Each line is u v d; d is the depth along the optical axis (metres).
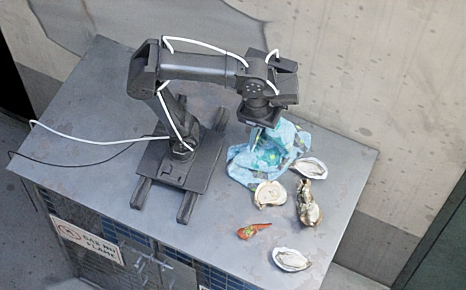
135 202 2.023
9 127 3.176
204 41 2.076
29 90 2.883
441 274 2.611
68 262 2.785
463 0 1.536
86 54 2.262
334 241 2.009
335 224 2.030
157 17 2.083
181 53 1.699
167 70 1.682
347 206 2.054
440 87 1.790
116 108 2.181
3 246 2.942
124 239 2.161
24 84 2.858
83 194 2.059
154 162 2.065
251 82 1.687
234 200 2.057
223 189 2.072
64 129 2.148
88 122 2.159
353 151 2.129
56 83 2.724
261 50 1.991
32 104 2.982
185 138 1.932
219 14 1.944
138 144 2.130
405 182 2.211
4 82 2.928
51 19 2.357
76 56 2.485
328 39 1.831
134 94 1.747
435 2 1.575
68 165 2.097
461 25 1.595
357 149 2.132
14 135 3.159
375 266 2.786
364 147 2.135
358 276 2.908
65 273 2.897
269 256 1.988
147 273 2.343
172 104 1.851
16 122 3.186
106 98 2.195
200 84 2.221
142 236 2.588
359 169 2.104
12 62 2.745
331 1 1.715
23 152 2.113
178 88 2.214
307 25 1.823
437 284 2.691
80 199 2.052
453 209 2.206
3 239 2.955
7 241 2.951
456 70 1.717
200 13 1.977
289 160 2.086
